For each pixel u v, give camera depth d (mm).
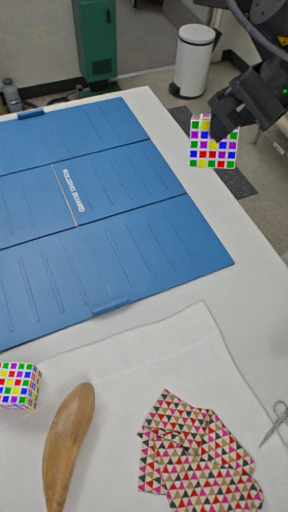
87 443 537
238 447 528
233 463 523
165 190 843
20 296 668
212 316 667
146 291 686
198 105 2593
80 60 2278
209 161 456
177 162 910
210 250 749
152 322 656
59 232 766
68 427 502
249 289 705
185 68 2454
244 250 760
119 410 566
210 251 747
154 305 676
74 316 650
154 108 1041
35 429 545
